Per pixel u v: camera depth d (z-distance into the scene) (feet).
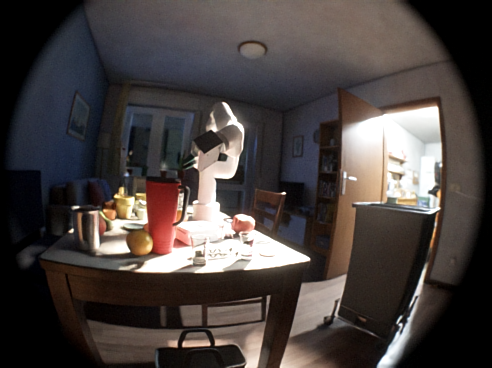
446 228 4.579
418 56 4.820
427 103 5.362
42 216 3.518
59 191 4.696
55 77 3.749
